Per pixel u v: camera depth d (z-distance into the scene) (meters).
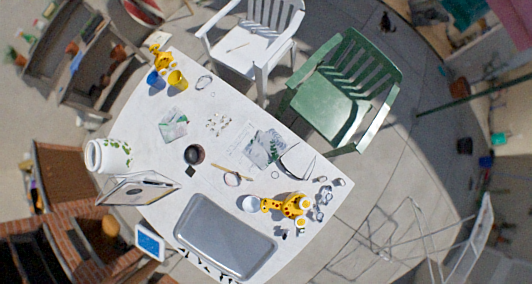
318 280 1.166
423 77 1.400
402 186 1.254
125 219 1.283
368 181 1.281
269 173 0.623
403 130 1.326
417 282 0.910
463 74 1.150
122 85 1.485
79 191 0.964
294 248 0.580
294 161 0.626
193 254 0.583
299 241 0.584
